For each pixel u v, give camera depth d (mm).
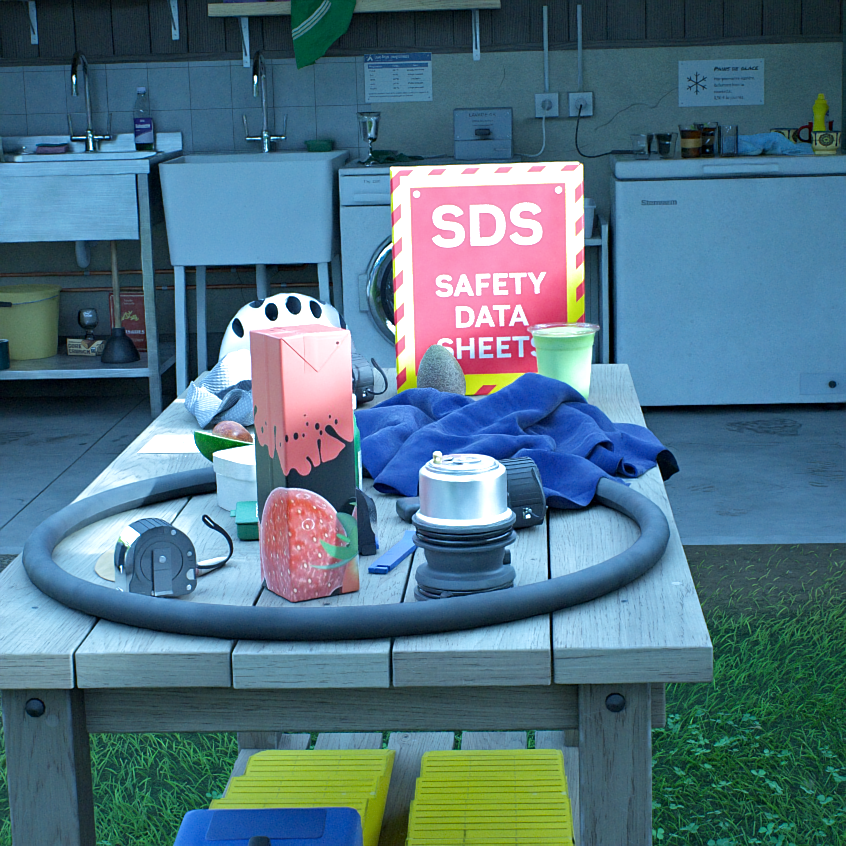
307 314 2580
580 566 1723
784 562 4533
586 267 6773
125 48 6725
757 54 6606
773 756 3310
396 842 2478
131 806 3107
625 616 1568
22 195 6225
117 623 1590
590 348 2431
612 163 6337
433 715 1629
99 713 1646
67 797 1610
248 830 2080
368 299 6205
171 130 6772
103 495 1943
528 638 1516
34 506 5279
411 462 2041
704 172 6058
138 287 6864
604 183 6724
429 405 2239
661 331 6205
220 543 1841
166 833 3057
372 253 6216
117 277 6451
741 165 6047
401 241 2536
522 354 2568
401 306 2553
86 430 6338
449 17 6639
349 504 1643
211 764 3337
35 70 6757
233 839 2060
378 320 6212
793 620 4056
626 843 1590
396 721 1632
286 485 1611
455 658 1495
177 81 6736
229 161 6659
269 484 1640
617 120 6678
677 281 6170
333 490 1633
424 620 1520
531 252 2541
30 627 1586
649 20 6602
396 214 2529
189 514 1961
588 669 1495
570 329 2467
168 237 6269
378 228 6199
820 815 3035
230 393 2397
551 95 6627
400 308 2553
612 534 1831
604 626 1543
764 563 4529
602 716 1569
